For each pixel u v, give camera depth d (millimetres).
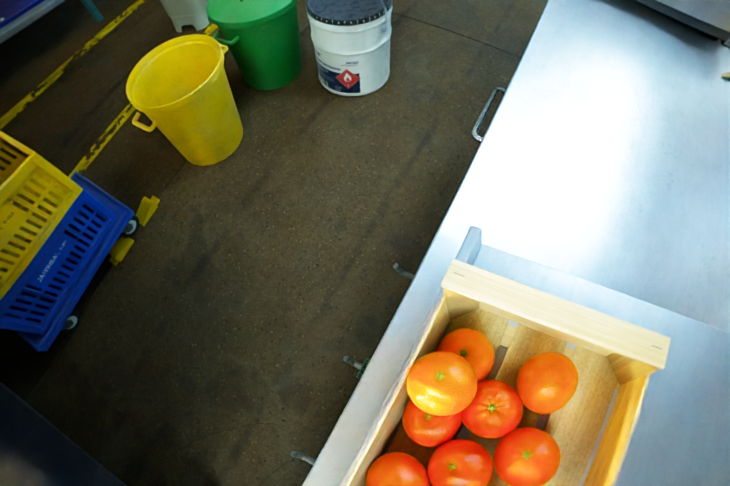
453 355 310
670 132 569
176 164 1448
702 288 460
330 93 1594
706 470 281
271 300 1249
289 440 1080
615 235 488
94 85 1647
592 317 283
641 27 689
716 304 450
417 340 375
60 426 1035
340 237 1341
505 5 1906
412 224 1366
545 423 342
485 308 396
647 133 563
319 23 1260
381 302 1258
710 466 282
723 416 298
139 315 1207
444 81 1637
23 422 843
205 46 1206
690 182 530
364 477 322
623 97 593
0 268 866
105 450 1018
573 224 492
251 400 1122
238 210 1372
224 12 1204
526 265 425
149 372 1134
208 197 1391
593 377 346
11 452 813
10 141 799
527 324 378
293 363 1174
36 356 1121
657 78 623
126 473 995
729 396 305
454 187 1428
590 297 392
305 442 1080
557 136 548
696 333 343
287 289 1266
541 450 283
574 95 585
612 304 382
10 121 1556
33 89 1646
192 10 1662
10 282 844
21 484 786
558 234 486
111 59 1724
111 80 1657
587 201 507
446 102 1588
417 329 436
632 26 687
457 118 1556
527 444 289
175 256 1297
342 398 1138
